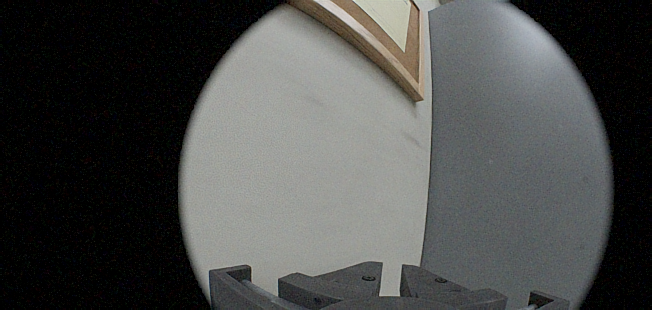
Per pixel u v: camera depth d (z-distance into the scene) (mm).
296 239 100
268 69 64
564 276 118
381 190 184
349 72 127
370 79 153
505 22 168
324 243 122
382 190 186
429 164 301
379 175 180
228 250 55
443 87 289
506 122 206
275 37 57
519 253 180
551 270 137
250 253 68
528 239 174
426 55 291
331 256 128
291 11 55
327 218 125
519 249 181
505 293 179
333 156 127
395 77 181
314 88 101
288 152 93
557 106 140
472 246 233
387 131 187
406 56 195
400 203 220
